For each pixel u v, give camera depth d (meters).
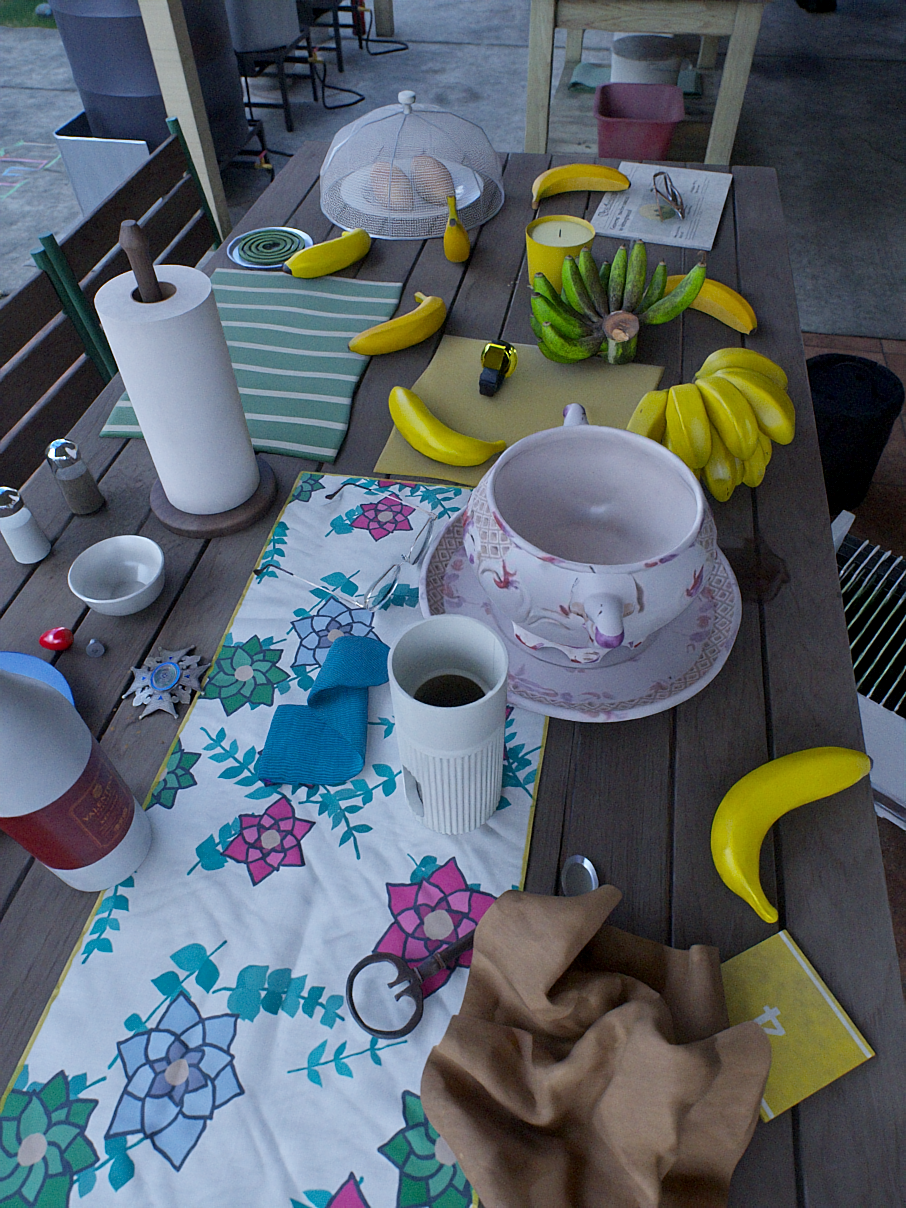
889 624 1.401
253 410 1.013
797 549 0.844
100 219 1.297
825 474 1.864
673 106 2.848
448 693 0.608
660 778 0.674
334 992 0.567
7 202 3.167
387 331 1.062
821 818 0.648
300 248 1.277
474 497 0.713
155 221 1.441
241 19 3.300
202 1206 0.490
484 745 0.553
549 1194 0.445
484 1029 0.517
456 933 0.592
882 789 1.291
